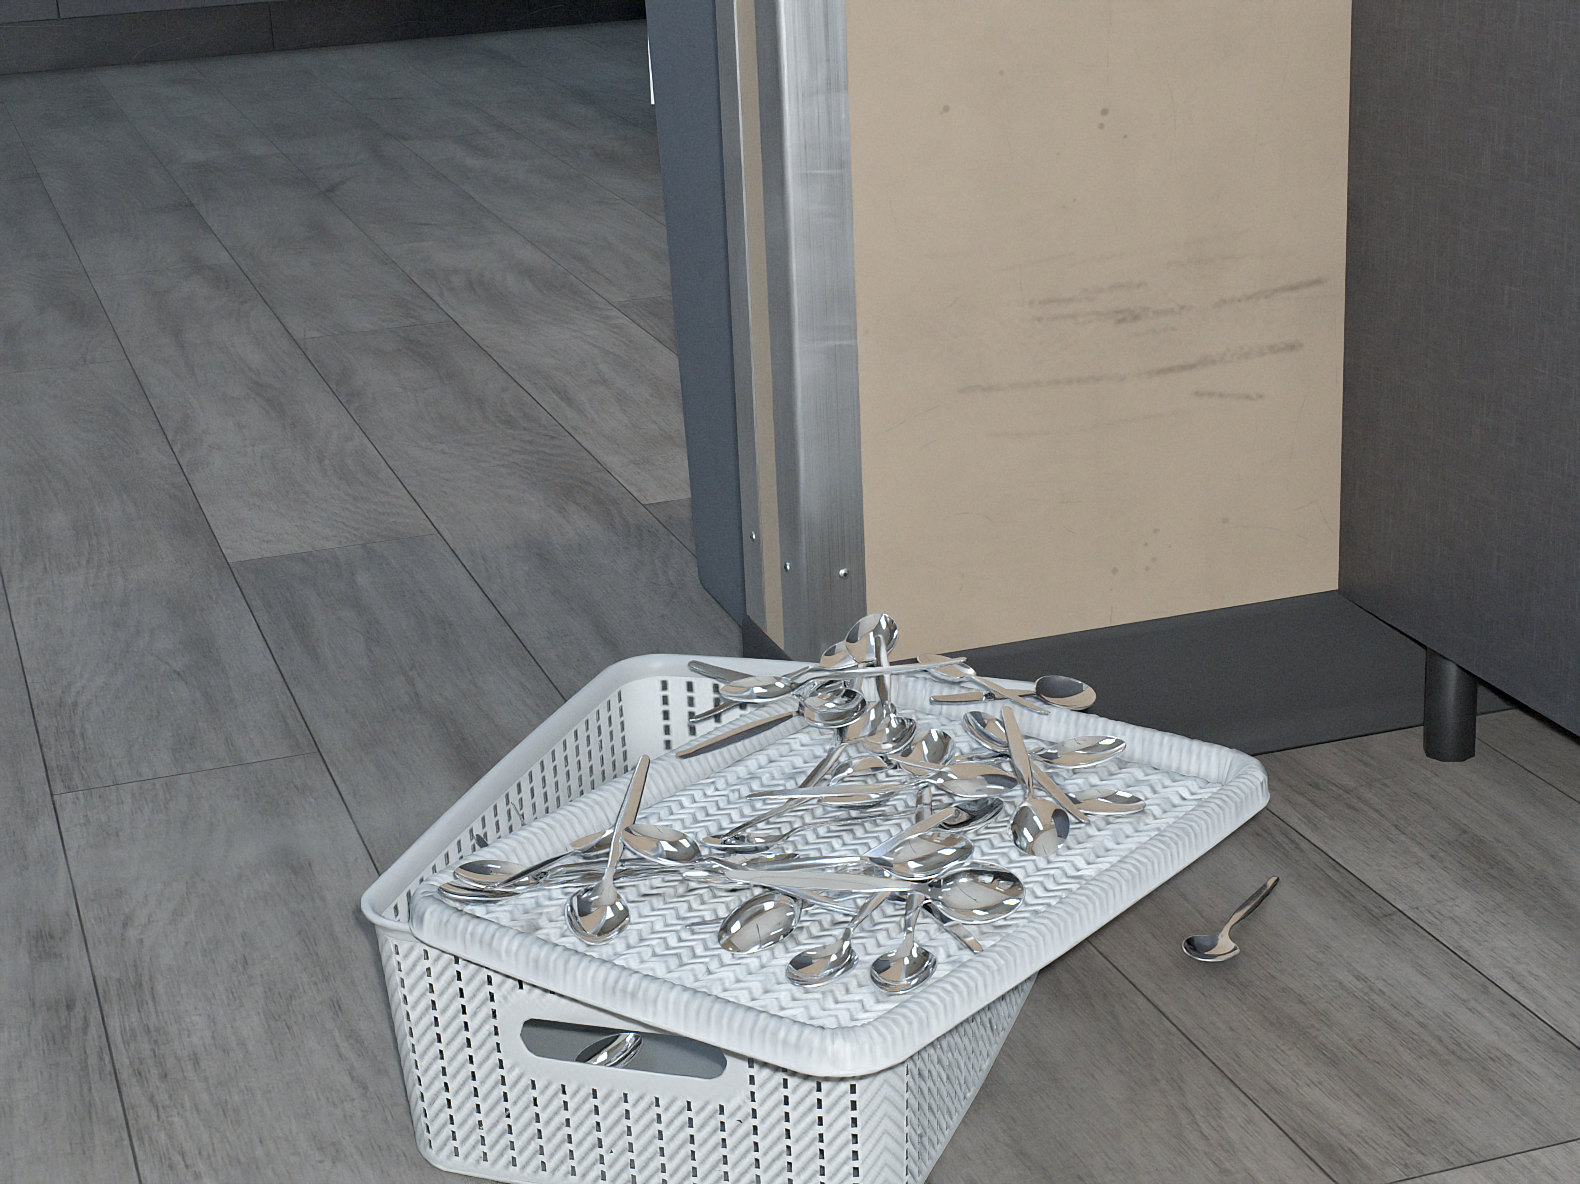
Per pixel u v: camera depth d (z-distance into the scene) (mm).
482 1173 1359
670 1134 1311
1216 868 1665
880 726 1482
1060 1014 1499
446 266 3381
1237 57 1686
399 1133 1409
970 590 1736
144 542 2374
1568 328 1528
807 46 1594
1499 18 1548
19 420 2777
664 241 3465
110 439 2694
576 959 1230
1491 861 1658
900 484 1698
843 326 1653
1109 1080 1429
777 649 1765
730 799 1426
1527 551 1600
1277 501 1790
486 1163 1356
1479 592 1656
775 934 1260
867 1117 1280
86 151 4293
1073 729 1476
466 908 1316
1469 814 1723
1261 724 1832
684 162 2025
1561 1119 1373
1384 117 1681
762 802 1420
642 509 2402
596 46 5158
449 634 2119
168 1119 1433
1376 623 1838
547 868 1355
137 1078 1476
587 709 1588
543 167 3991
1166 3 1660
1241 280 1733
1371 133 1698
